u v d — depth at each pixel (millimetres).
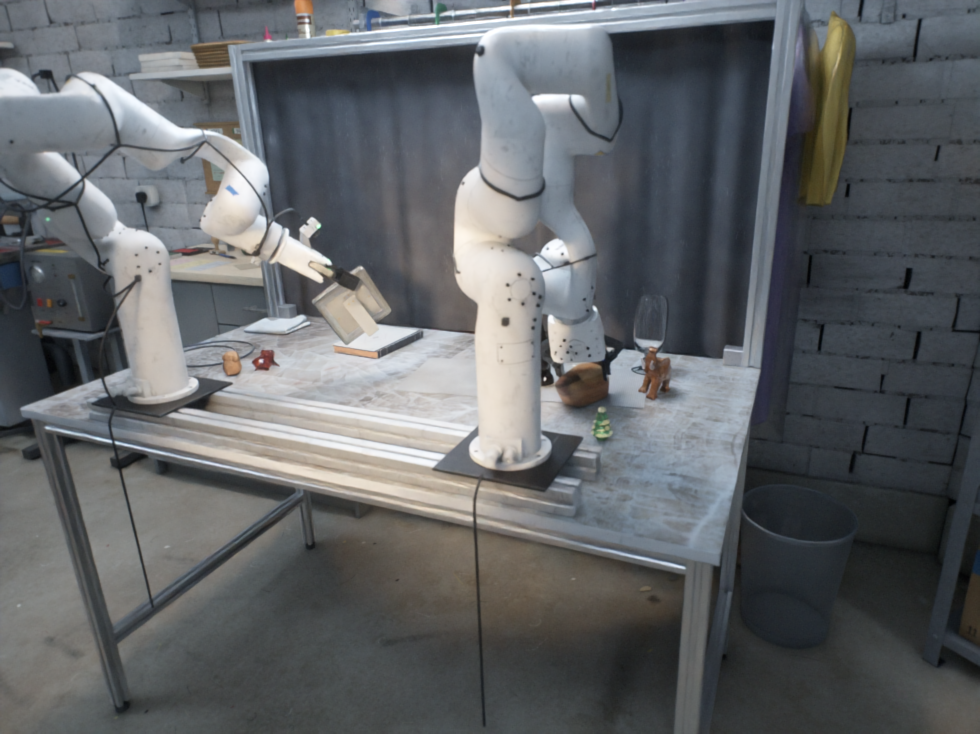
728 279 1506
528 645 1838
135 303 1227
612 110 937
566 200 1030
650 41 1427
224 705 1676
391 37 1597
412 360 1616
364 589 2080
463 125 1651
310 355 1674
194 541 2352
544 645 1836
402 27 2299
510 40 882
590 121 932
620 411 1297
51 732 1618
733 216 1461
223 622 1959
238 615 1986
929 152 1846
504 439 989
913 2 1757
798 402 2190
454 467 1005
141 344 1253
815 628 1780
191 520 2480
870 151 1896
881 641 1818
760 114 1385
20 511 2577
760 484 2313
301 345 1754
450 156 1688
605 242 1592
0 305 3014
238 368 1545
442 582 2101
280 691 1712
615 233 1574
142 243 1202
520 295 914
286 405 1267
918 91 1813
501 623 1921
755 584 1800
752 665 1750
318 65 1751
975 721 1574
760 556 1753
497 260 913
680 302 1568
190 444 1218
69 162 3105
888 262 1965
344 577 2139
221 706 1674
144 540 2367
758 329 1469
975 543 2017
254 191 1171
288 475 1155
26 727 1634
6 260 2652
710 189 1475
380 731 1590
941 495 2114
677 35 1404
